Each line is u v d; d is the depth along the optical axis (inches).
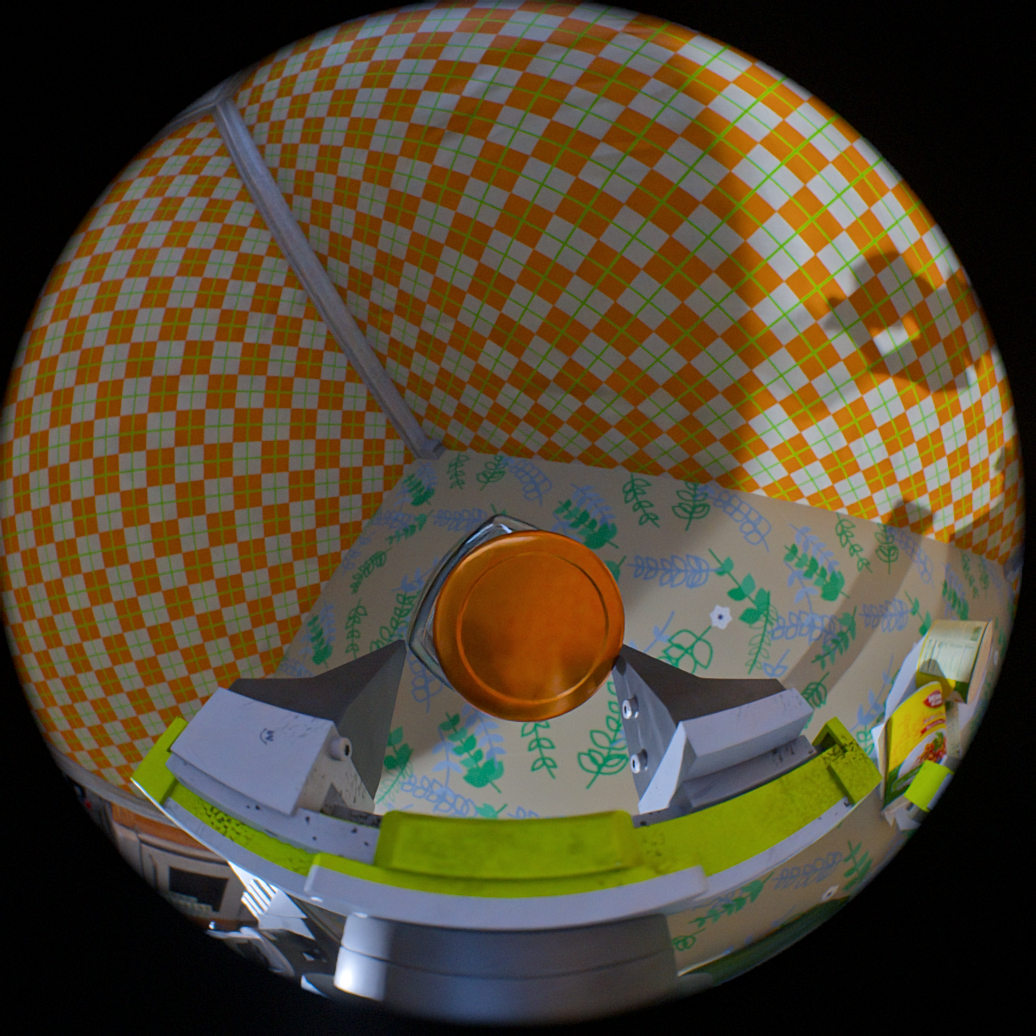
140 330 7.63
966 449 3.72
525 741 11.80
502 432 20.63
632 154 5.86
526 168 7.65
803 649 9.62
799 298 6.87
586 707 11.94
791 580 11.48
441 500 21.86
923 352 3.97
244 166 7.04
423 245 11.96
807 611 10.39
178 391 10.84
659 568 14.42
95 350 5.40
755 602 11.74
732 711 2.42
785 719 2.09
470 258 11.88
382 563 20.30
